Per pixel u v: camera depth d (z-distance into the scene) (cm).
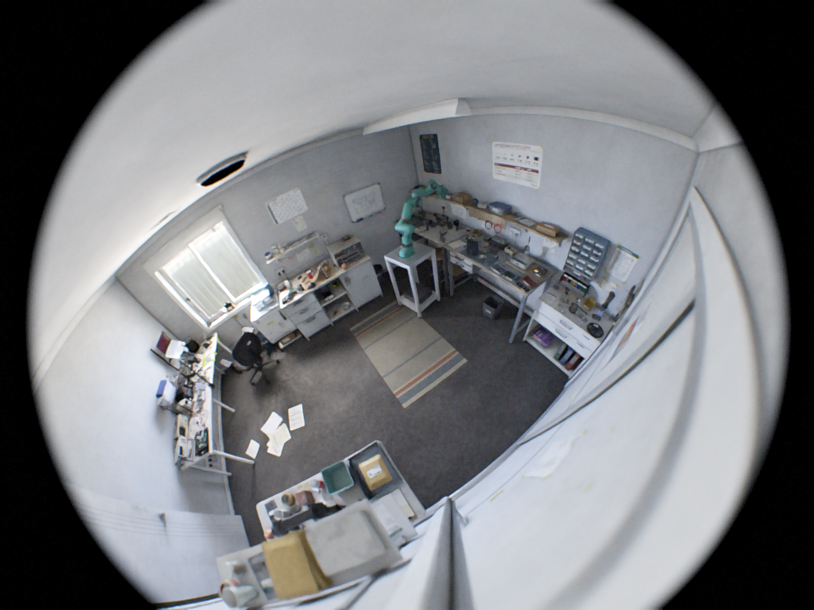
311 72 23.0
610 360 82.4
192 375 194.6
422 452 188.7
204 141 30.1
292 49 13.2
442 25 13.8
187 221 165.2
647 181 77.2
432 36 17.3
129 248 84.1
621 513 13.3
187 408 169.5
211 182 71.1
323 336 313.9
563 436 73.3
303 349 303.9
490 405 206.7
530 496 45.4
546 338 223.4
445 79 46.5
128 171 14.7
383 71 32.7
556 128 110.1
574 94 47.8
